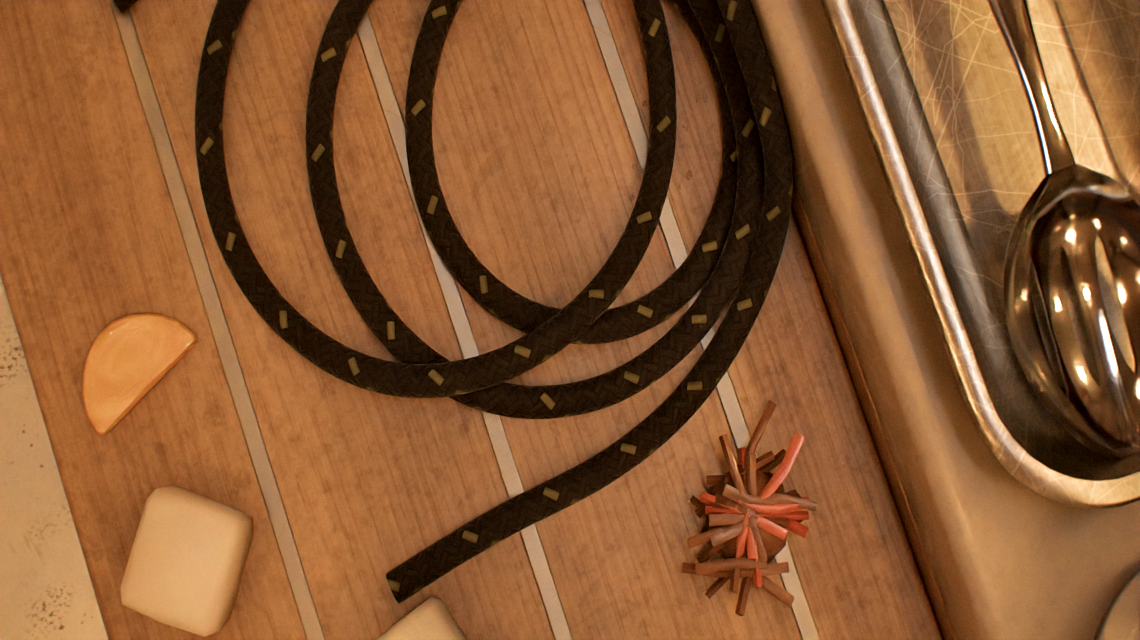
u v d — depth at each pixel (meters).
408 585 0.448
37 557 0.495
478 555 0.459
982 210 0.419
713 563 0.445
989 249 0.418
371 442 0.462
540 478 0.462
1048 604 0.409
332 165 0.464
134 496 0.460
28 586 0.494
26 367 0.502
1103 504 0.393
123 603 0.432
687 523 0.460
